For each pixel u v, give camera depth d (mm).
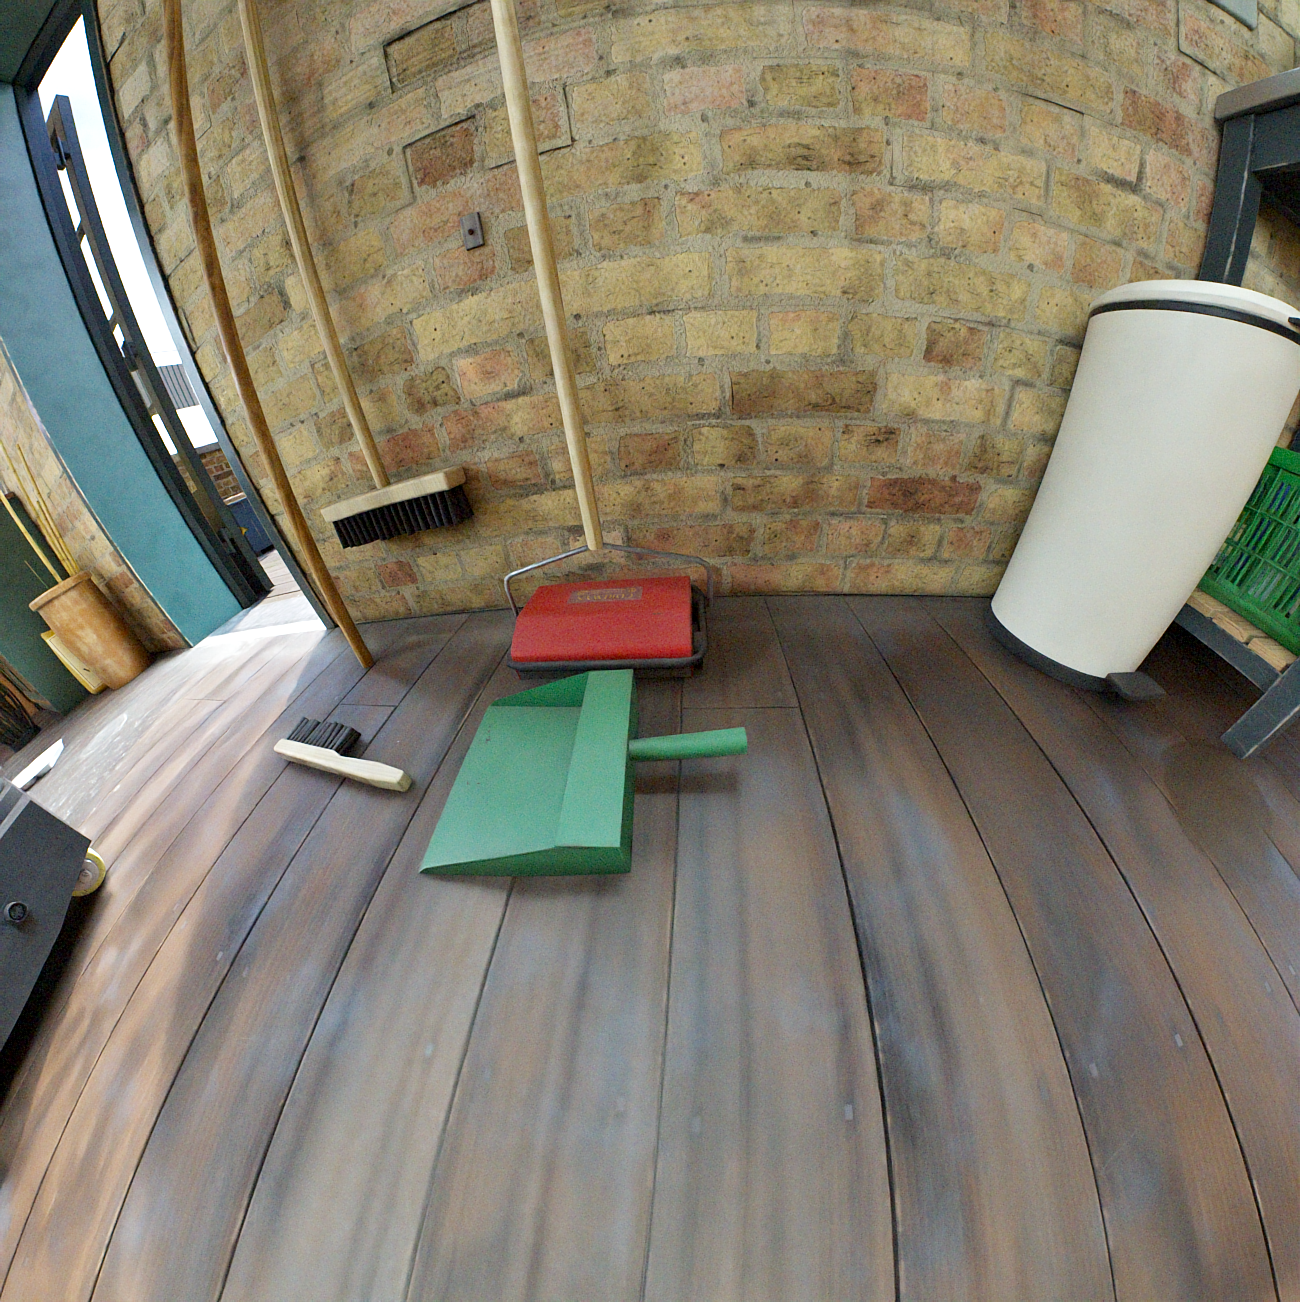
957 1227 75
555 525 585
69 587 600
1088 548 296
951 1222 79
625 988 226
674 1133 151
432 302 360
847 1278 72
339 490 555
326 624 778
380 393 441
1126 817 227
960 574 541
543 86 182
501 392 445
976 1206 81
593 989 226
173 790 406
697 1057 186
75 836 232
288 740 435
